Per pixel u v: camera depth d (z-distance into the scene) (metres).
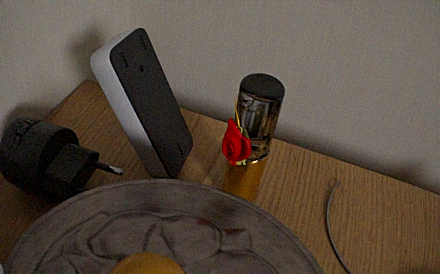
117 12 0.277
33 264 0.090
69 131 0.175
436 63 0.219
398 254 0.174
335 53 0.254
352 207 0.198
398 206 0.201
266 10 0.252
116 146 0.216
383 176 0.220
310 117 0.302
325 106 0.288
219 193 0.125
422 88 0.239
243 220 0.115
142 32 0.171
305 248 0.114
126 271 0.062
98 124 0.229
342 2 0.225
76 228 0.098
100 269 0.081
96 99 0.248
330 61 0.260
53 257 0.088
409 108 0.256
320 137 0.311
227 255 0.092
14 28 0.167
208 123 0.240
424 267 0.165
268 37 0.267
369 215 0.195
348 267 0.168
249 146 0.152
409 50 0.225
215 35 0.283
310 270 0.105
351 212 0.195
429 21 0.200
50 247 0.094
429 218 0.194
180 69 0.319
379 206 0.200
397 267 0.167
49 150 0.160
